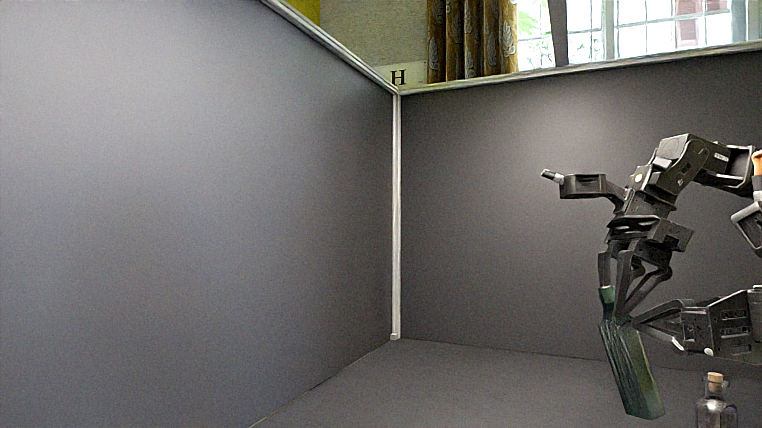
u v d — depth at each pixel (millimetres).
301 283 924
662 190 507
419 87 1361
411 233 1382
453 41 1861
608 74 1164
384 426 779
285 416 819
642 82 1131
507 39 1719
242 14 766
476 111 1306
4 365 443
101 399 533
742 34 1684
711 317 367
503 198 1268
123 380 559
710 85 1072
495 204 1277
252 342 783
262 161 812
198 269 672
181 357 642
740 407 863
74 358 505
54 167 487
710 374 641
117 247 553
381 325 1303
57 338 489
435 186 1353
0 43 442
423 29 2045
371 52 2140
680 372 1067
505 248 1263
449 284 1328
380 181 1305
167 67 624
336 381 1002
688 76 1091
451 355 1202
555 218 1209
